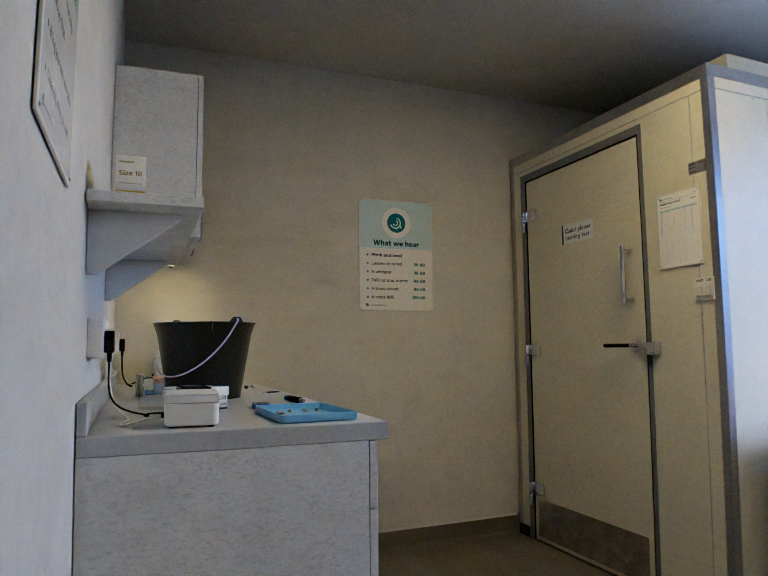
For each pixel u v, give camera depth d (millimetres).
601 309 2927
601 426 2904
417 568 2940
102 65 1517
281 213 3157
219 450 1178
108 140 1897
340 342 3210
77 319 1106
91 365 1467
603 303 2915
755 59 3210
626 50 3119
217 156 3063
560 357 3204
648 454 2629
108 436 1109
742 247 2377
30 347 628
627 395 2755
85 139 1153
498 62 3252
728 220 2361
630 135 2772
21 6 523
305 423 1278
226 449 1184
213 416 1230
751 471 2289
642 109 2710
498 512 3461
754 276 2387
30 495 641
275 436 1220
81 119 1066
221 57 3114
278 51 3105
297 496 1225
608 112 2908
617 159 2850
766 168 2472
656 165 2629
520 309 3553
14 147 520
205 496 1161
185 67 3043
